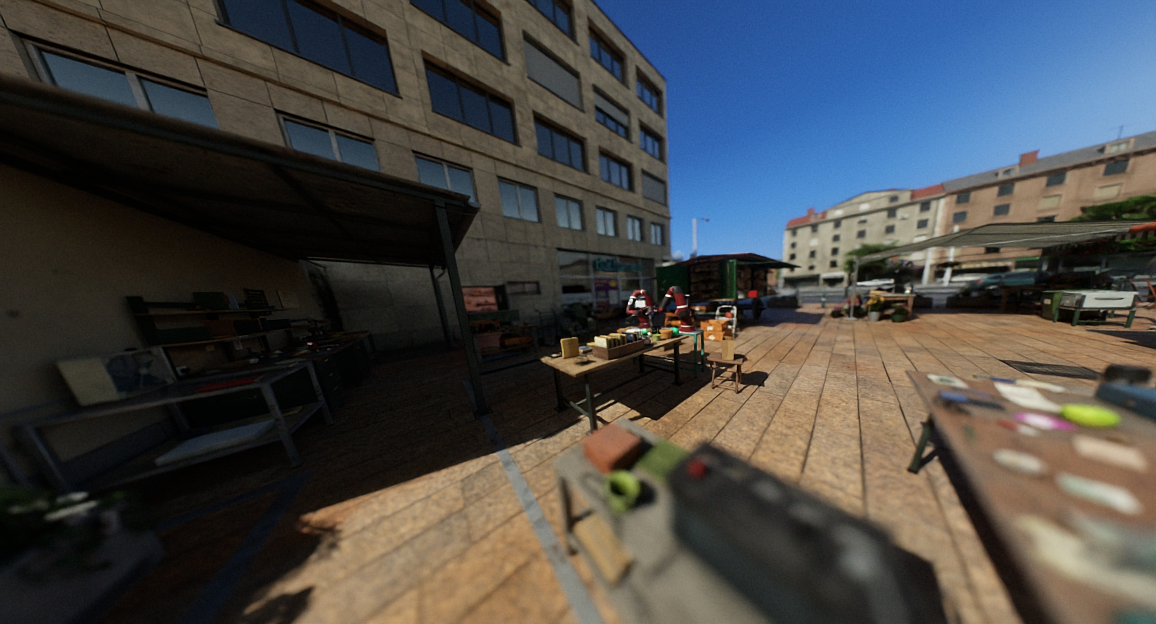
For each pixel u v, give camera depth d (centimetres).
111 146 112.4
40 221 115.2
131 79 327.4
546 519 100.3
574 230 848.1
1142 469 52.4
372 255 339.2
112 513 80.4
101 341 126.4
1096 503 45.4
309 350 215.2
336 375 223.0
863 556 30.9
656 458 76.5
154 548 90.7
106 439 119.7
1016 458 54.0
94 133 104.9
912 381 105.0
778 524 38.9
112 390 113.0
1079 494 47.5
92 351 122.2
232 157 123.4
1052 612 32.2
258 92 389.7
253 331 201.5
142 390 123.8
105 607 76.1
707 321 471.3
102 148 114.5
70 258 122.3
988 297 614.3
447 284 592.6
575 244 855.8
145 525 87.3
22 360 101.0
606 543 76.7
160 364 136.5
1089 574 35.0
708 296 553.7
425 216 210.1
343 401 232.8
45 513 73.0
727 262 501.1
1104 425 65.7
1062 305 402.2
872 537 36.1
